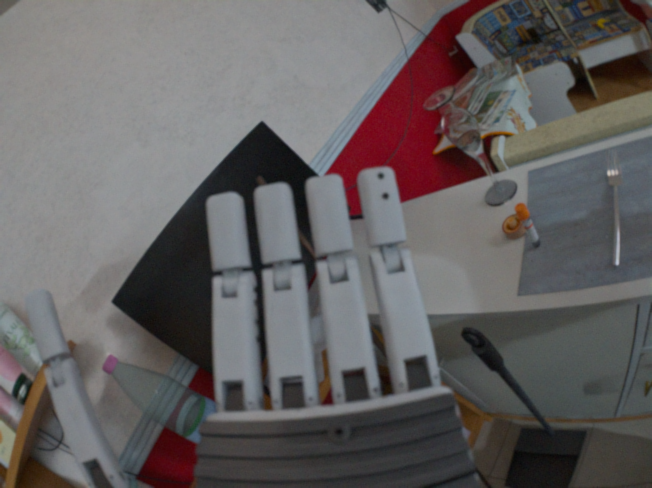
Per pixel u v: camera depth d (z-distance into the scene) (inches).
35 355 13.65
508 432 31.03
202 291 22.63
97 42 22.13
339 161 38.99
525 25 58.53
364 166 41.46
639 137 11.03
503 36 64.95
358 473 2.36
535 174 17.95
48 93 18.93
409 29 59.54
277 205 4.53
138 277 19.88
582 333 11.98
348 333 3.92
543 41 55.54
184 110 28.09
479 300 15.81
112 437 18.70
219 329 4.09
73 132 20.93
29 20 15.44
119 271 22.68
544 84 53.46
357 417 2.88
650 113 9.82
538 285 13.20
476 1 66.05
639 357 10.77
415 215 26.52
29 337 14.02
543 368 16.99
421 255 22.40
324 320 4.08
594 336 11.57
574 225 13.20
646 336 8.94
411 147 48.81
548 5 48.54
